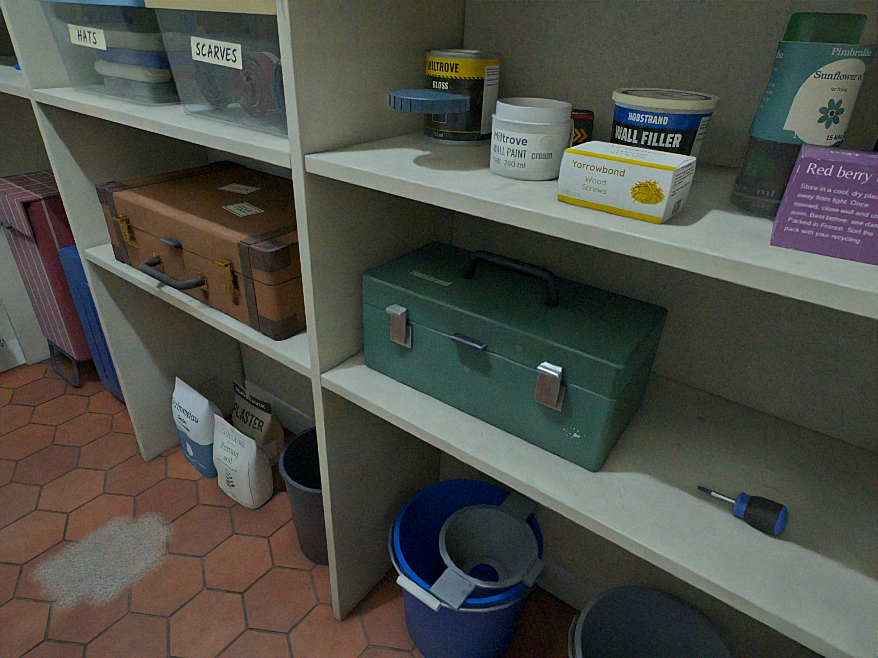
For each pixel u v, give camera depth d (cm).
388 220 88.1
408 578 103.3
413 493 128.4
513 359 70.4
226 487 147.4
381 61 75.7
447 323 74.7
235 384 156.5
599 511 64.8
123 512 143.9
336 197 77.2
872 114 62.8
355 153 71.8
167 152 135.1
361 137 77.3
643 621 104.8
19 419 174.0
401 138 81.4
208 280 101.0
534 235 94.9
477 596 106.2
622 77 76.9
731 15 66.9
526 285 79.7
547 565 125.1
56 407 179.7
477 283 79.7
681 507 65.8
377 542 121.8
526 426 73.6
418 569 125.9
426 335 78.0
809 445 76.5
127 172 129.1
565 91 82.3
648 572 108.9
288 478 119.9
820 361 75.8
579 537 116.6
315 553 130.2
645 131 60.8
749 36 66.7
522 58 84.3
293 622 119.8
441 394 81.0
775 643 97.7
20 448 162.9
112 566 130.1
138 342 145.3
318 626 119.2
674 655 103.8
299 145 69.3
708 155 74.2
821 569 59.0
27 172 179.7
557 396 67.5
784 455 74.5
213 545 136.1
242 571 130.1
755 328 79.2
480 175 64.3
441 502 122.1
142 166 131.4
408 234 93.7
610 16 74.8
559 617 123.0
